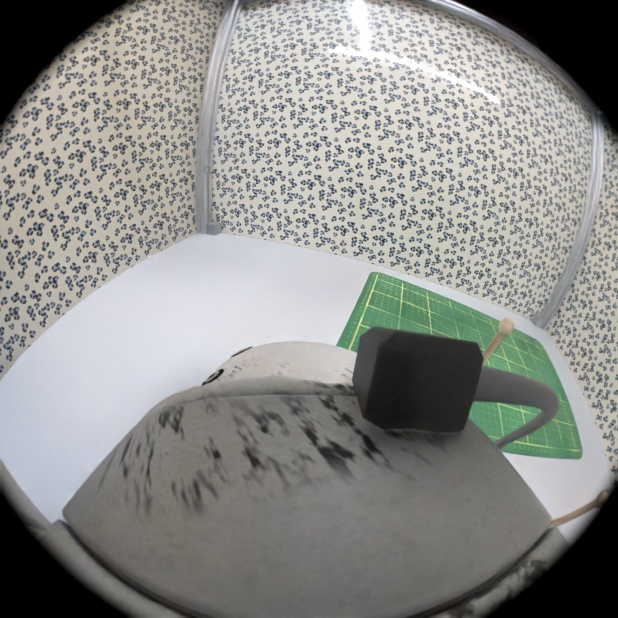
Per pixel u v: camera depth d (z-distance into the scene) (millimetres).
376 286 353
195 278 305
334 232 427
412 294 351
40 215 107
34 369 104
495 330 299
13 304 89
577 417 125
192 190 404
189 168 364
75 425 93
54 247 146
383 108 263
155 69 140
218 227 468
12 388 67
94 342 169
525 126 161
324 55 214
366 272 399
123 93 127
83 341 164
